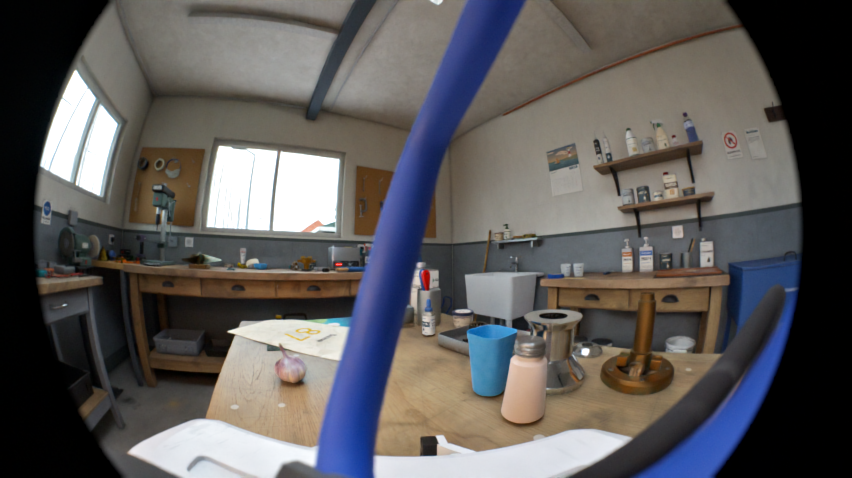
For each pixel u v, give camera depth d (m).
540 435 0.200
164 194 1.240
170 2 0.557
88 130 0.539
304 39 1.365
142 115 1.223
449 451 0.101
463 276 2.952
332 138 2.437
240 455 0.053
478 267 2.754
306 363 0.416
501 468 0.066
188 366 1.084
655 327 1.150
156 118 1.378
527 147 2.237
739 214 0.652
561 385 0.283
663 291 0.868
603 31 1.094
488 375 0.306
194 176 1.642
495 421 0.245
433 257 2.981
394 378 0.384
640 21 0.849
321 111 2.324
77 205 0.540
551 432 0.200
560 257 1.921
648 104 1.193
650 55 1.063
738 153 0.612
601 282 1.159
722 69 0.546
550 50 1.453
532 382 0.234
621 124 1.421
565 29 1.157
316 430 0.220
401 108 2.463
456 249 3.088
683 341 0.824
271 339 0.514
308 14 1.140
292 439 0.193
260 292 1.467
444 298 2.896
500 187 2.534
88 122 0.520
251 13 0.985
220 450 0.050
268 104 2.070
